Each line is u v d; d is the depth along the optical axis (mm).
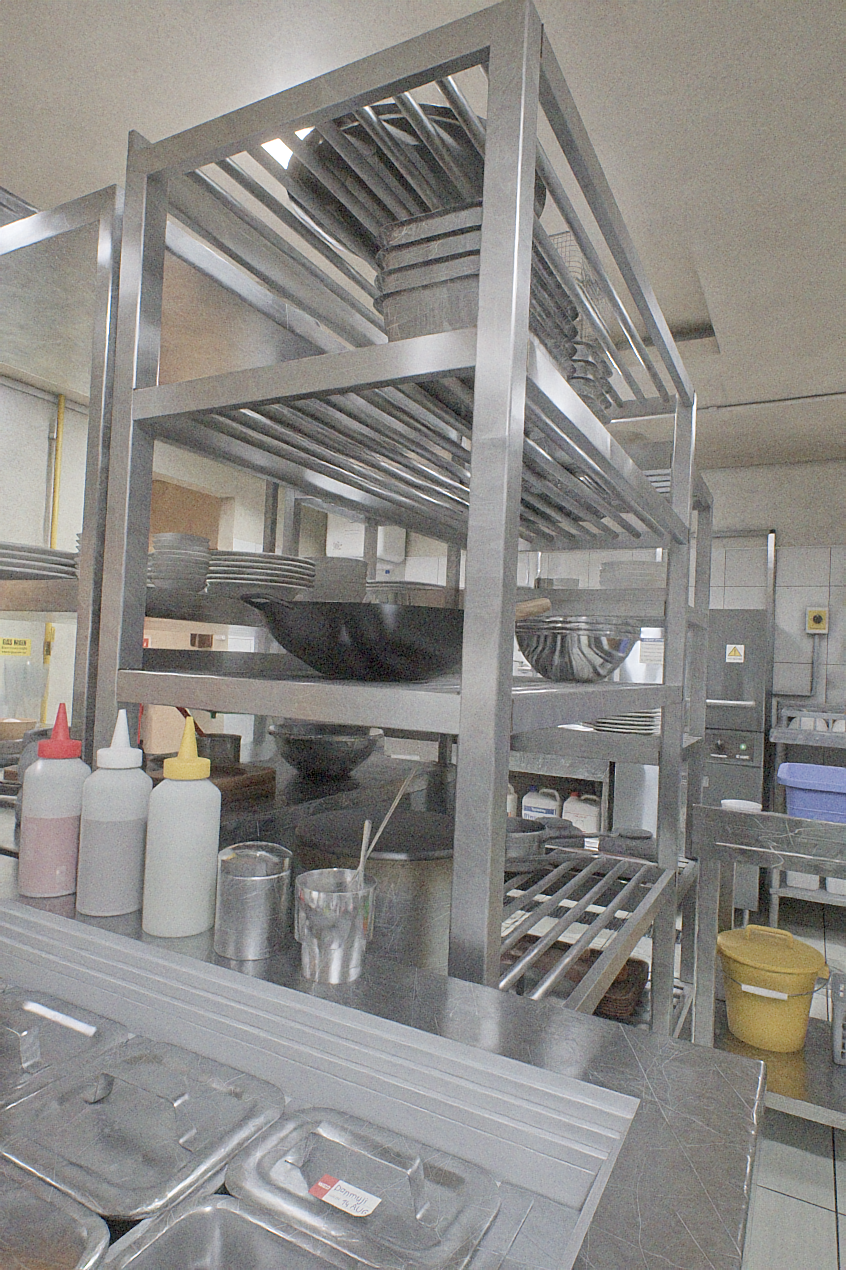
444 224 842
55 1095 567
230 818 1229
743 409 3112
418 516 1665
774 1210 1555
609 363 2765
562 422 872
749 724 3231
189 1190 477
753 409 3106
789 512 3856
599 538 1794
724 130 1516
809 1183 1644
